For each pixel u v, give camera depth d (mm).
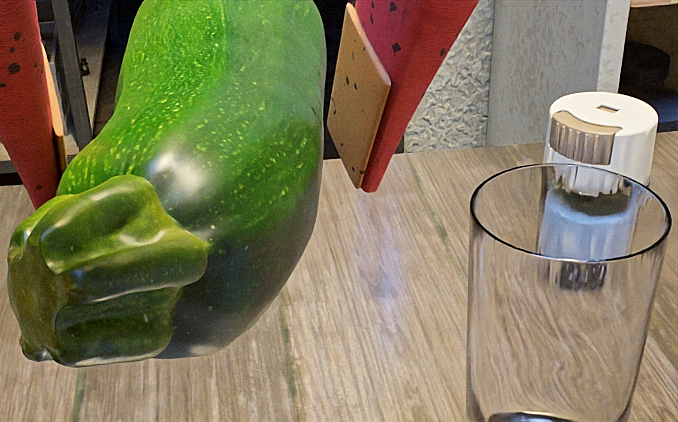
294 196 129
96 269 98
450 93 1077
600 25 764
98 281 98
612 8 750
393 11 135
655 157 694
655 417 458
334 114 165
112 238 107
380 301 546
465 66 1063
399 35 135
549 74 888
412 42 134
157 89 145
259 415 465
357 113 154
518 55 969
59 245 101
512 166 687
